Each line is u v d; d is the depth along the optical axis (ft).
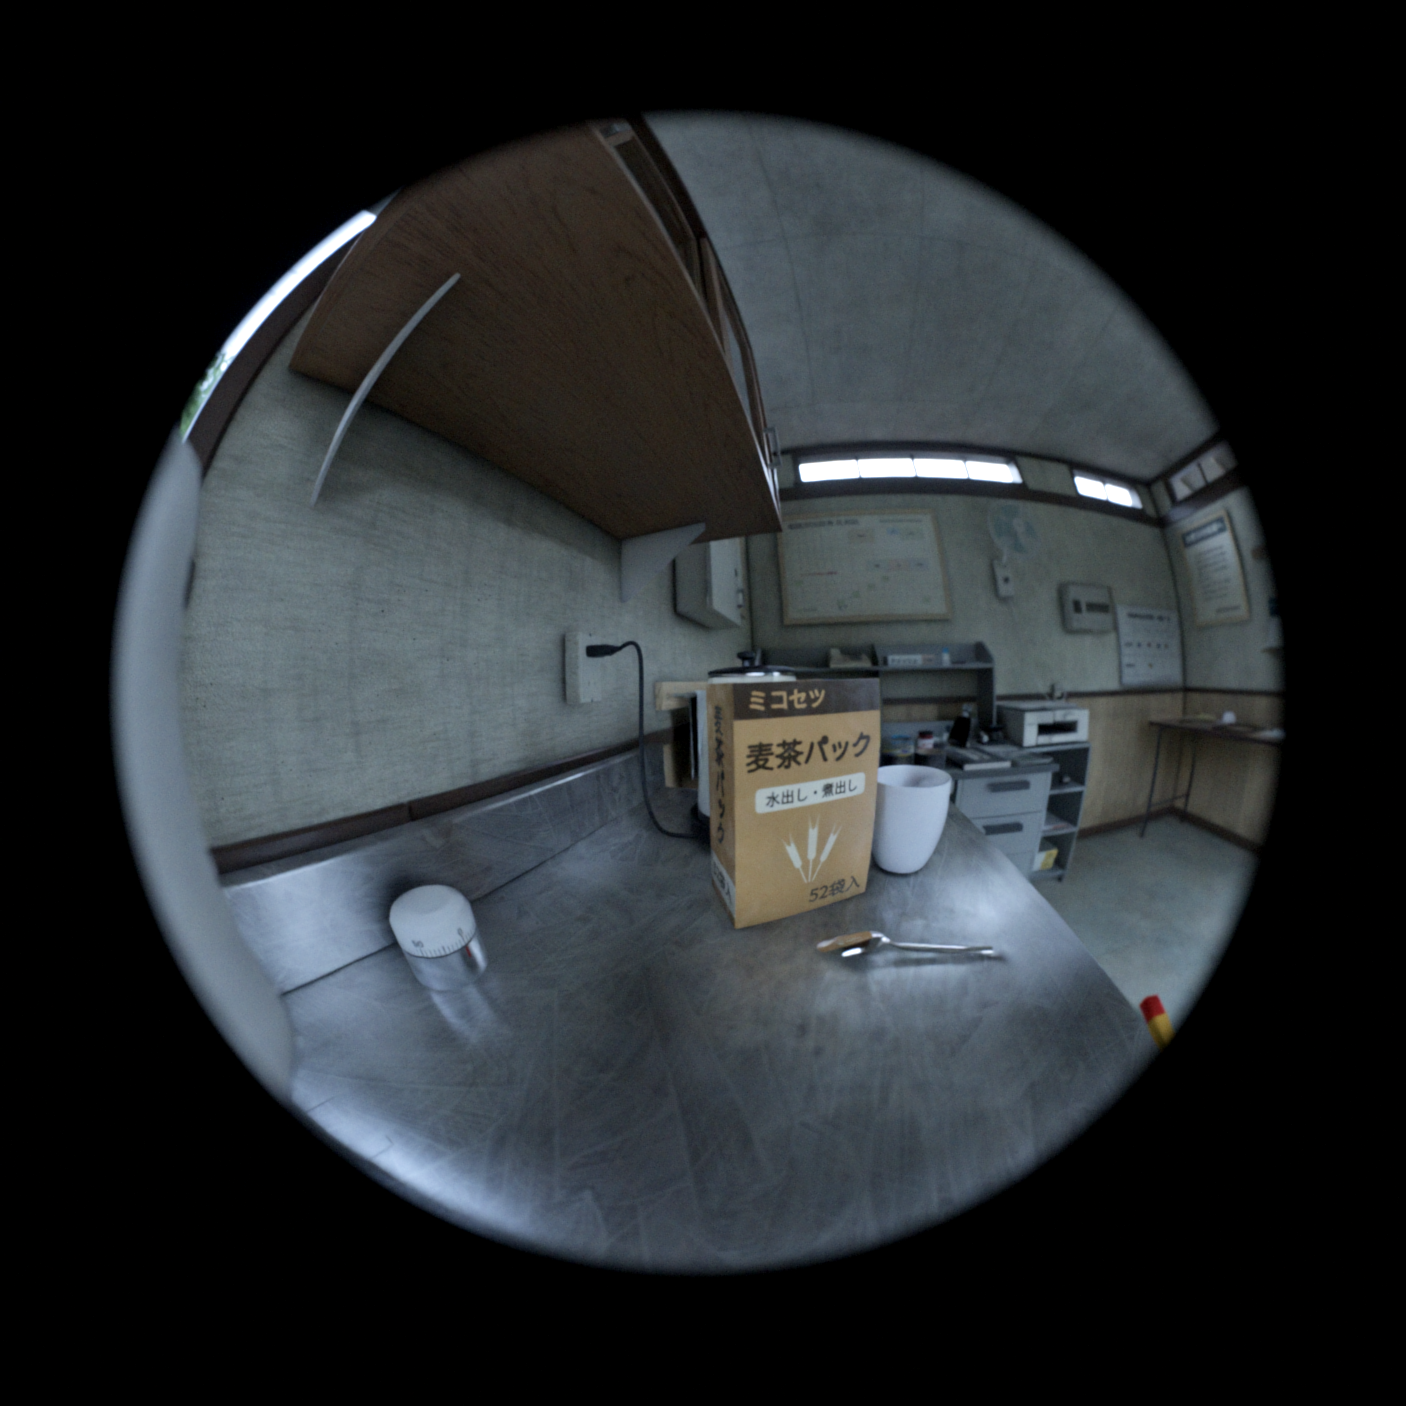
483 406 0.666
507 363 0.534
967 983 0.401
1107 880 2.212
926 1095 0.196
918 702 4.893
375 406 0.486
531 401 0.705
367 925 0.453
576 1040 0.392
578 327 0.476
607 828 1.477
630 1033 0.426
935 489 4.524
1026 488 3.788
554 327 0.459
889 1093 0.228
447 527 0.867
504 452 0.916
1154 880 1.478
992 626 4.374
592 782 1.445
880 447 4.816
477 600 1.024
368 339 0.254
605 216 0.185
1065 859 2.843
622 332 0.516
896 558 4.865
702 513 1.589
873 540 4.981
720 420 0.898
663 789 2.099
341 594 0.560
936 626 4.755
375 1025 0.251
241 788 0.281
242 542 0.256
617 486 1.284
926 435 4.257
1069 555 3.596
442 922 0.467
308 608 0.472
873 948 0.565
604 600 1.786
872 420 4.225
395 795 0.711
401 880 0.587
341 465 0.463
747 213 1.000
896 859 0.894
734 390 0.754
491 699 1.094
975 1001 0.346
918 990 0.437
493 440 0.836
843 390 3.648
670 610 2.623
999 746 3.449
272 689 0.387
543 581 1.341
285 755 0.412
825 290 1.909
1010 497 3.962
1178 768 2.331
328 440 0.394
